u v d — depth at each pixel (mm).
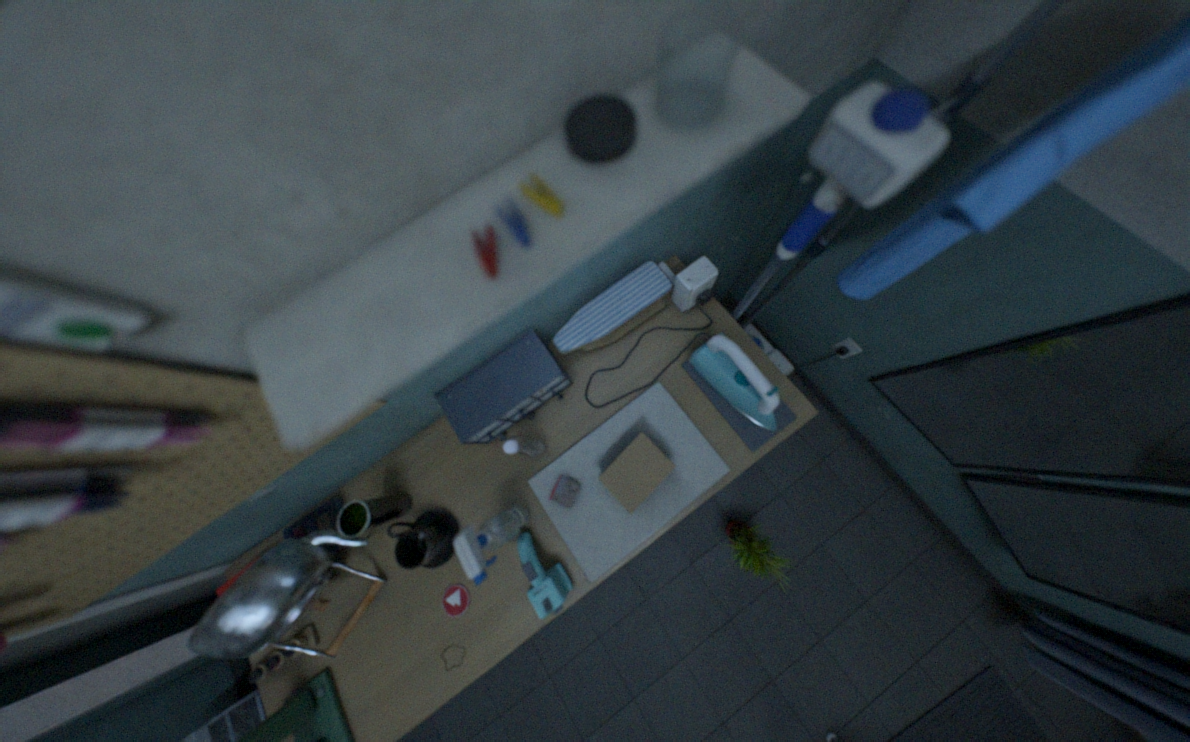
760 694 1297
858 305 1036
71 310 226
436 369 604
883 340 1037
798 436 1528
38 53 159
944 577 1342
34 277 216
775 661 1320
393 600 689
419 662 656
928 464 1202
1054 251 596
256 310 321
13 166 179
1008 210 312
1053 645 1000
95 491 327
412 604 684
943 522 1331
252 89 207
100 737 1083
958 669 1264
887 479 1451
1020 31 348
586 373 779
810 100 629
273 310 325
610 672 1358
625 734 1301
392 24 221
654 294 703
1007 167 296
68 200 199
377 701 645
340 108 239
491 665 644
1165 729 785
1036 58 490
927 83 604
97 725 1091
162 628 1332
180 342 303
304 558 601
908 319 921
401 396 607
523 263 314
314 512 737
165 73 184
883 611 1331
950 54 559
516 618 661
